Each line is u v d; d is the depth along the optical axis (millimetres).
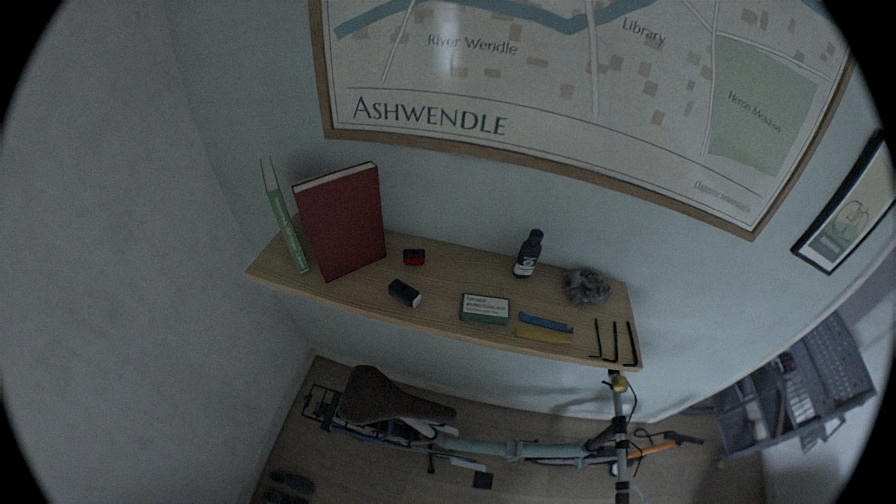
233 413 895
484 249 657
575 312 545
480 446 923
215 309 789
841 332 440
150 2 251
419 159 526
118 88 290
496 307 512
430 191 575
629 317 539
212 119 534
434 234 661
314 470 1125
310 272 572
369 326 1111
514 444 904
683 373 867
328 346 1452
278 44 386
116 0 170
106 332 377
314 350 1546
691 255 500
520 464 1224
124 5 196
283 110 495
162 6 286
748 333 608
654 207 457
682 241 485
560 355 477
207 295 745
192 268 668
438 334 514
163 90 411
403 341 1132
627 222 501
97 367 340
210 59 409
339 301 530
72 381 259
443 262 620
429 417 565
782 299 469
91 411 297
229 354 875
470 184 541
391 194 604
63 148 208
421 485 1138
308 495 1008
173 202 556
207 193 673
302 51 395
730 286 515
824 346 528
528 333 502
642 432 1297
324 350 1507
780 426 662
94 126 267
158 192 498
